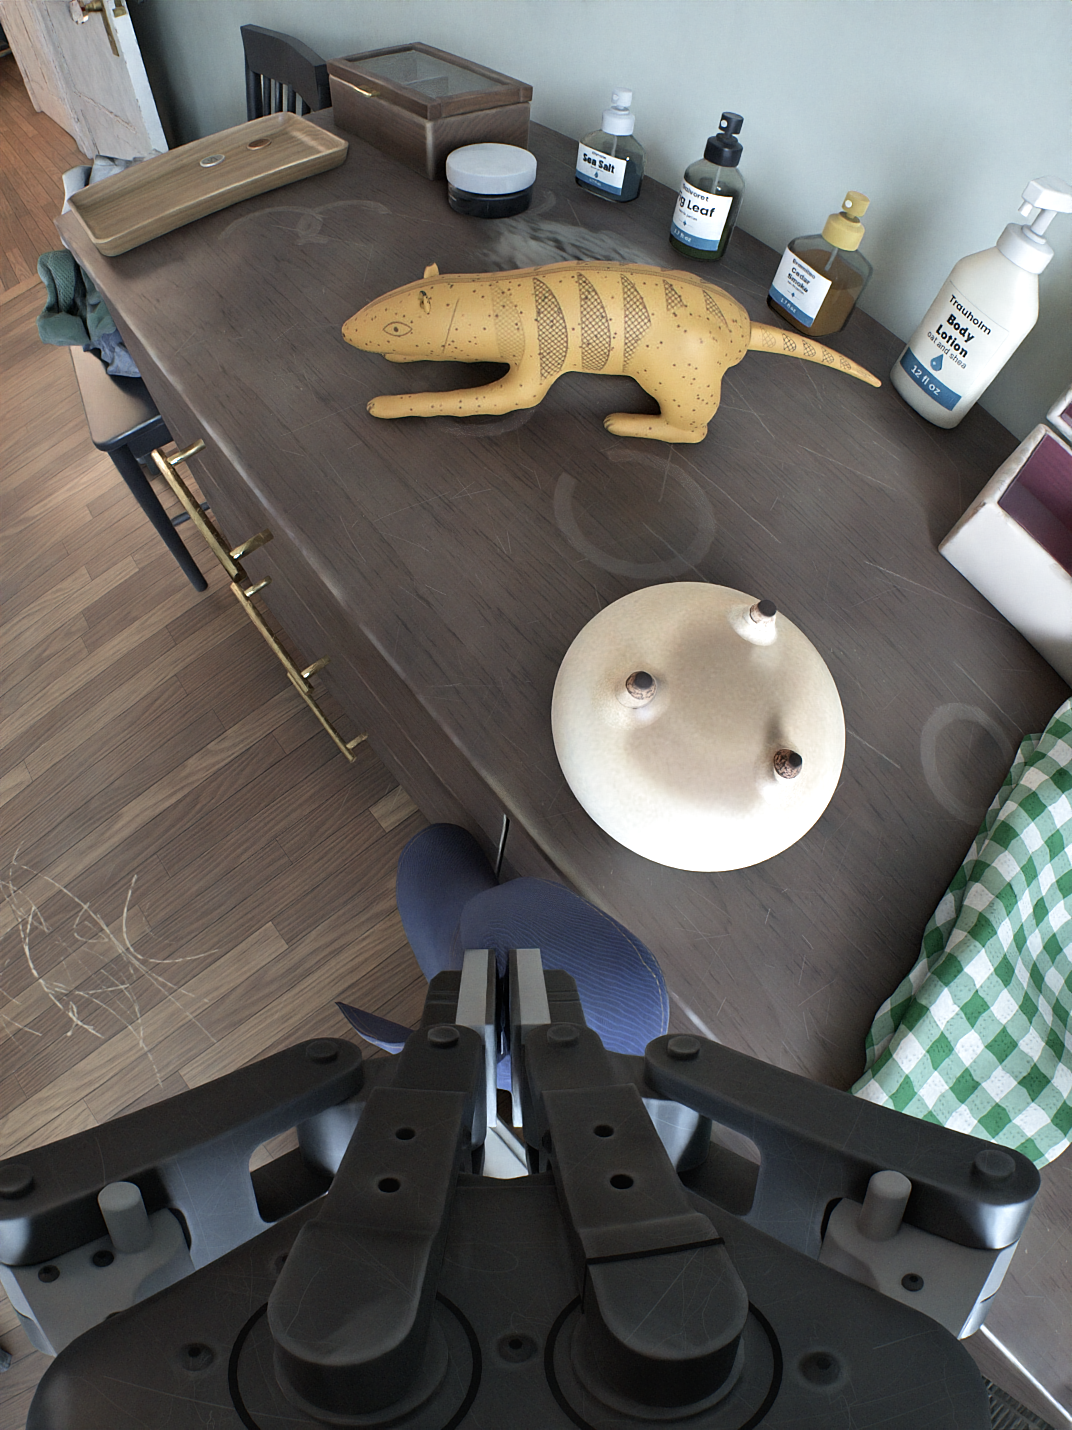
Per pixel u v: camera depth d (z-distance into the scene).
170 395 0.506
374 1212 0.052
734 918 0.257
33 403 1.466
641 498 0.334
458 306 0.290
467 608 0.303
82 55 0.981
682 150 0.460
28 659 1.186
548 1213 0.059
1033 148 0.259
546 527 0.323
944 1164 0.057
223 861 1.070
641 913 0.257
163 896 1.038
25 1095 0.876
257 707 1.179
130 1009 0.960
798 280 0.371
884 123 0.321
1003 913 0.233
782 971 0.249
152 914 1.025
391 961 1.030
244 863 1.072
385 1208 0.053
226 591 1.267
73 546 1.293
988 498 0.291
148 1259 0.051
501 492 0.330
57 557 1.281
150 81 1.162
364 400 0.351
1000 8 0.210
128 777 1.112
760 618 0.229
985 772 0.287
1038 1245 0.198
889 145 0.331
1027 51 0.218
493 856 0.556
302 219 0.431
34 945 0.980
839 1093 0.076
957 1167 0.056
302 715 1.179
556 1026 0.098
